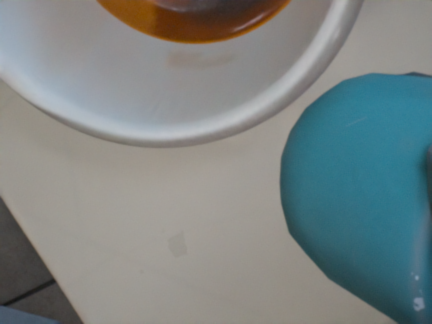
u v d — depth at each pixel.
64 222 0.259
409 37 0.221
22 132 0.253
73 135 0.250
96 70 0.193
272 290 0.250
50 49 0.192
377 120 0.087
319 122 0.091
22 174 0.257
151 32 0.203
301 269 0.246
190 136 0.179
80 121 0.184
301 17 0.185
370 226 0.084
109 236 0.257
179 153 0.244
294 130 0.095
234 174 0.242
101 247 0.258
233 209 0.245
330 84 0.229
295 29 0.184
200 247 0.251
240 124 0.176
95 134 0.184
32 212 0.260
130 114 0.185
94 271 0.261
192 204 0.248
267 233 0.245
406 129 0.084
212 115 0.179
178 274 0.255
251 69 0.186
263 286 0.250
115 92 0.190
